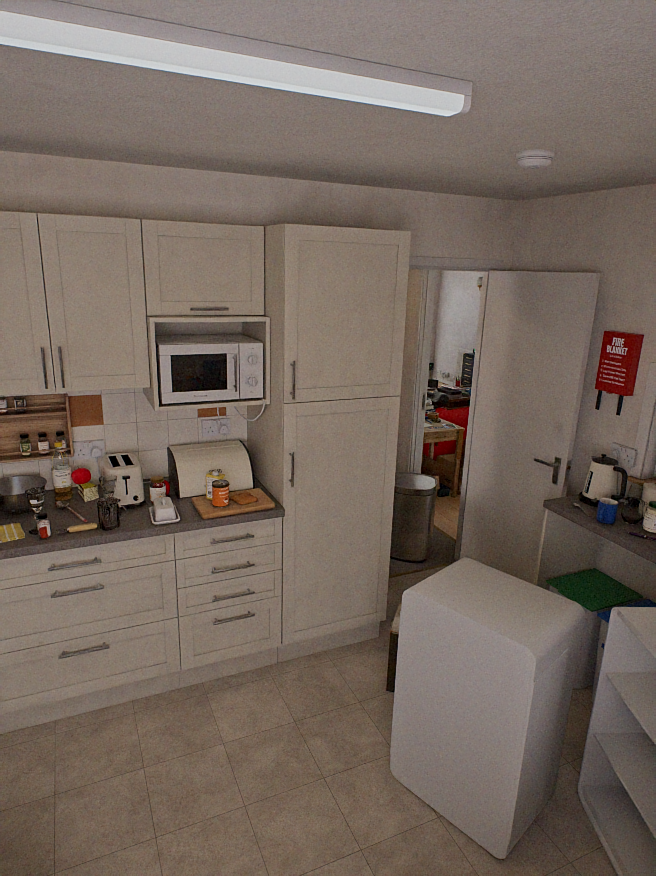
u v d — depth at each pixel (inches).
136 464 103.87
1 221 85.75
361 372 106.21
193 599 104.73
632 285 111.49
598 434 121.90
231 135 77.27
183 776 92.23
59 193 98.50
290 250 94.33
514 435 135.38
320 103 60.90
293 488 106.61
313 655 121.98
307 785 91.32
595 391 121.60
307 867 78.84
